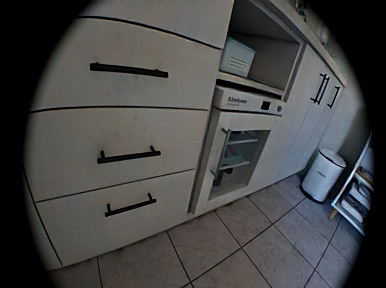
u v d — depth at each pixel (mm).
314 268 803
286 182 1468
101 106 327
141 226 579
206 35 371
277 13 455
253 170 843
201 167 619
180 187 597
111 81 309
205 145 580
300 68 666
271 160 958
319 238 994
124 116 359
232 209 1023
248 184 882
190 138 506
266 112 650
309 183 1338
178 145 493
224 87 501
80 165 351
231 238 851
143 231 599
